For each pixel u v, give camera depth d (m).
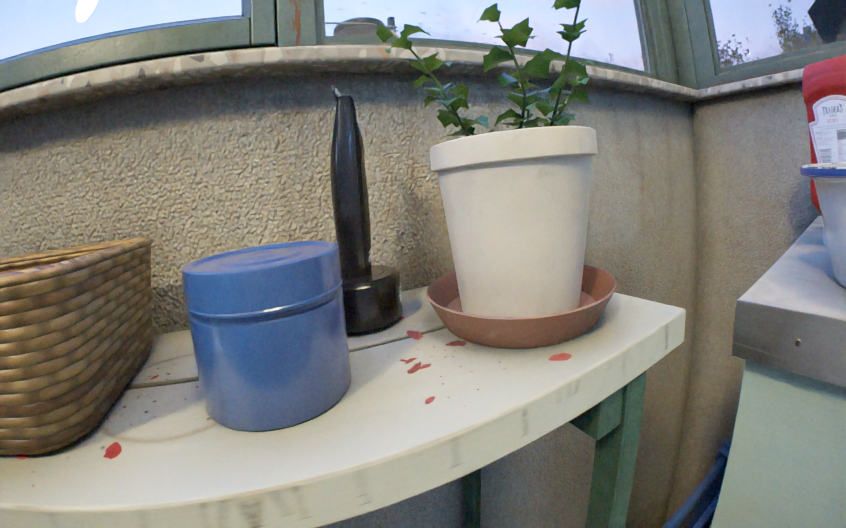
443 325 0.258
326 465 0.125
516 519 0.446
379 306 0.256
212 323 0.147
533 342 0.195
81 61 0.298
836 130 0.193
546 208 0.197
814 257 0.203
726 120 0.504
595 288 0.243
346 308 0.252
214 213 0.314
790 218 0.398
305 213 0.342
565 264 0.205
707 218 0.566
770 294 0.174
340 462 0.127
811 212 0.359
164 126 0.296
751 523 0.160
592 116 0.465
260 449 0.136
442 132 0.386
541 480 0.458
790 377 0.149
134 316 0.202
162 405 0.168
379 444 0.136
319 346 0.161
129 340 0.191
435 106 0.383
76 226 0.269
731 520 0.178
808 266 0.191
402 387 0.179
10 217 0.242
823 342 0.121
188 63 0.270
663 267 0.541
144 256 0.226
